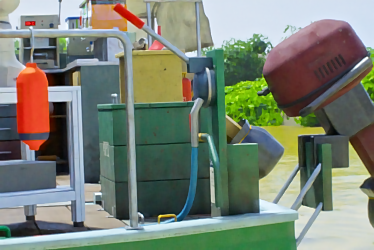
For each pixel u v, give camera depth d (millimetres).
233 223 3474
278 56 3882
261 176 6904
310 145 3982
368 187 4156
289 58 3847
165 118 4075
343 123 3945
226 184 3552
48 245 3114
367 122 3966
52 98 3734
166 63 5024
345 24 3913
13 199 3625
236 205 3618
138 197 4056
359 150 4020
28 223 3981
